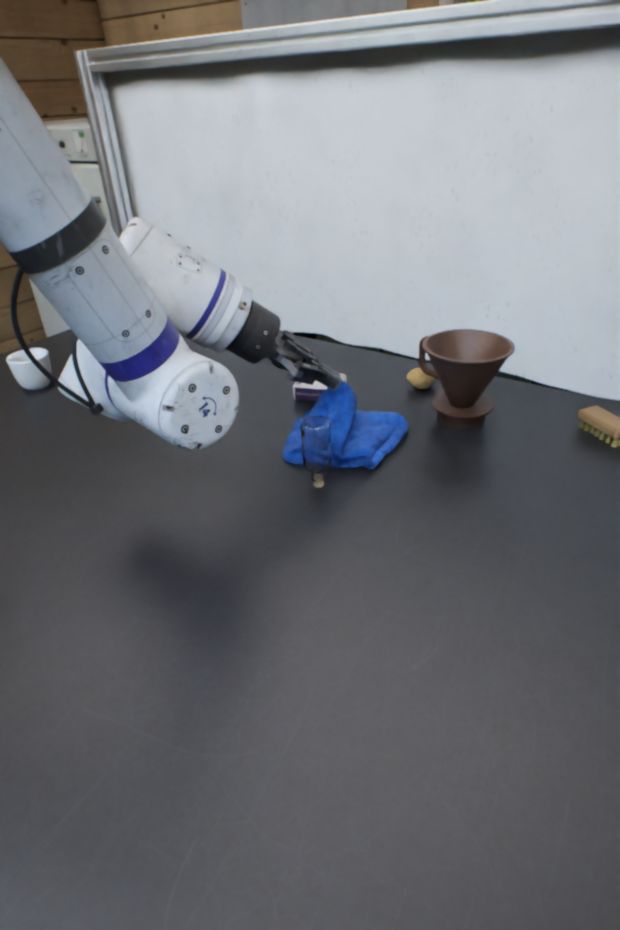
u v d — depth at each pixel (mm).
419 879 419
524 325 1062
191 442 628
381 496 808
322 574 685
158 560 719
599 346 986
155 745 514
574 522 742
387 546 720
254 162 1211
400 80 984
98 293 527
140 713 542
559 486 808
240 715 535
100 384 682
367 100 1031
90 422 1033
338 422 875
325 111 1081
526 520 750
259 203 1251
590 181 893
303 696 549
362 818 455
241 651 596
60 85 2057
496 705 532
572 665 564
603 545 704
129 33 2073
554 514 757
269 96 1123
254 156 1203
